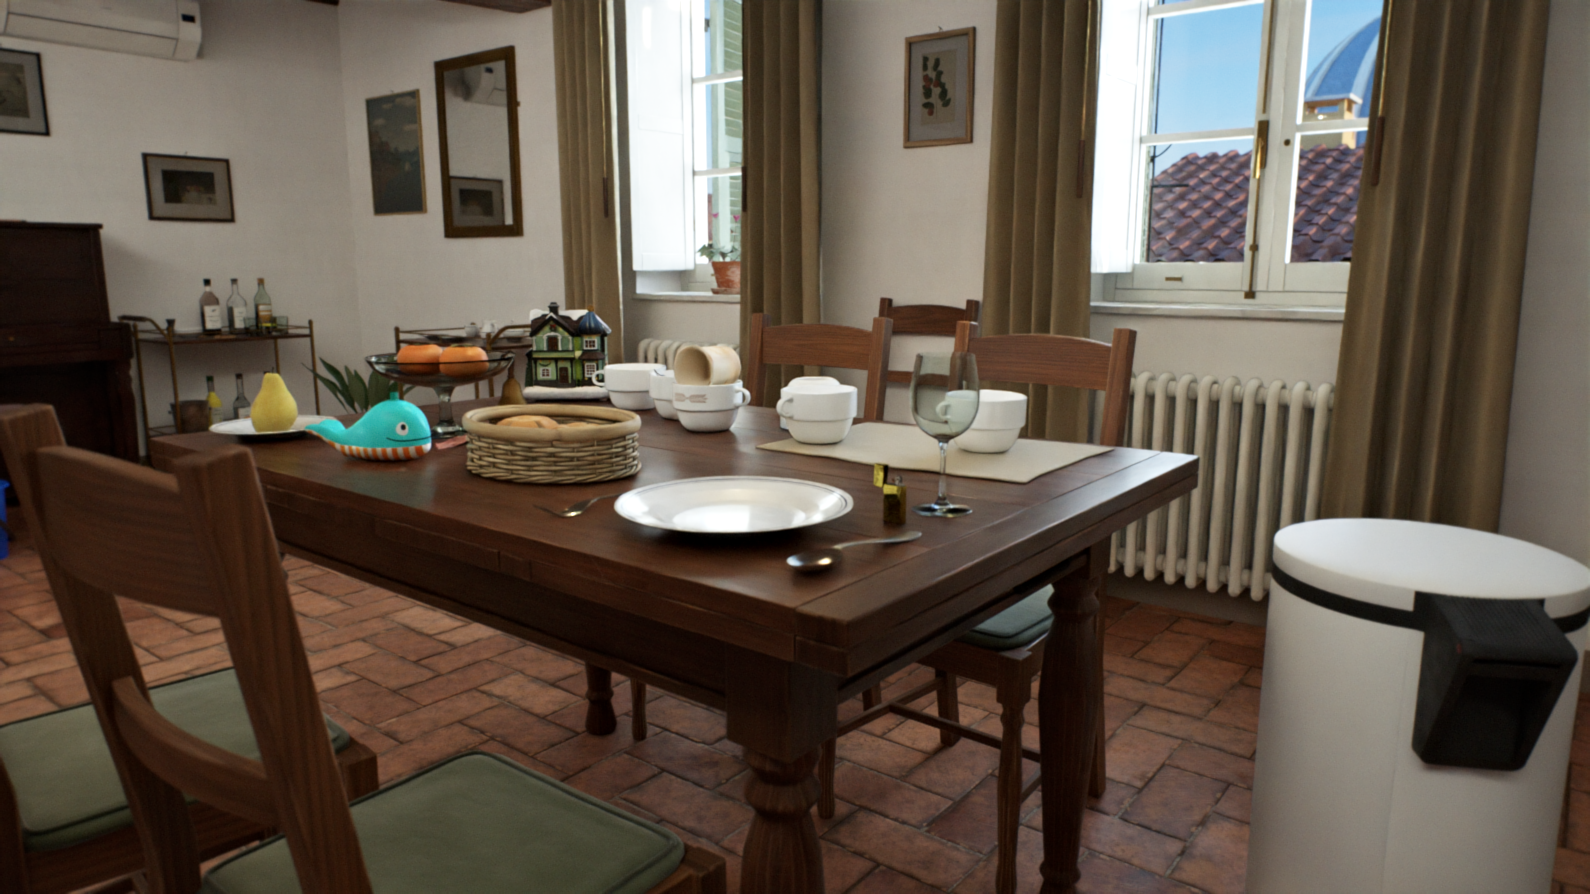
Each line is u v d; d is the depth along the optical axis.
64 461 0.760
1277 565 1.331
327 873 0.738
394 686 2.565
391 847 1.054
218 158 5.166
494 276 5.031
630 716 2.399
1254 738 2.283
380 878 1.000
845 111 3.629
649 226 4.326
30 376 4.381
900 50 3.459
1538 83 2.215
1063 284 2.919
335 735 1.315
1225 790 2.061
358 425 1.456
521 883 0.996
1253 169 3.023
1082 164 2.835
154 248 5.001
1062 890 1.618
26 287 4.318
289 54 5.402
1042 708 1.574
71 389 4.504
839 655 0.819
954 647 1.700
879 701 2.402
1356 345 2.533
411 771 2.137
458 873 1.010
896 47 3.467
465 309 5.219
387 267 5.618
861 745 2.250
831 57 3.635
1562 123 2.398
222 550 0.654
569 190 4.216
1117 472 1.385
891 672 1.087
